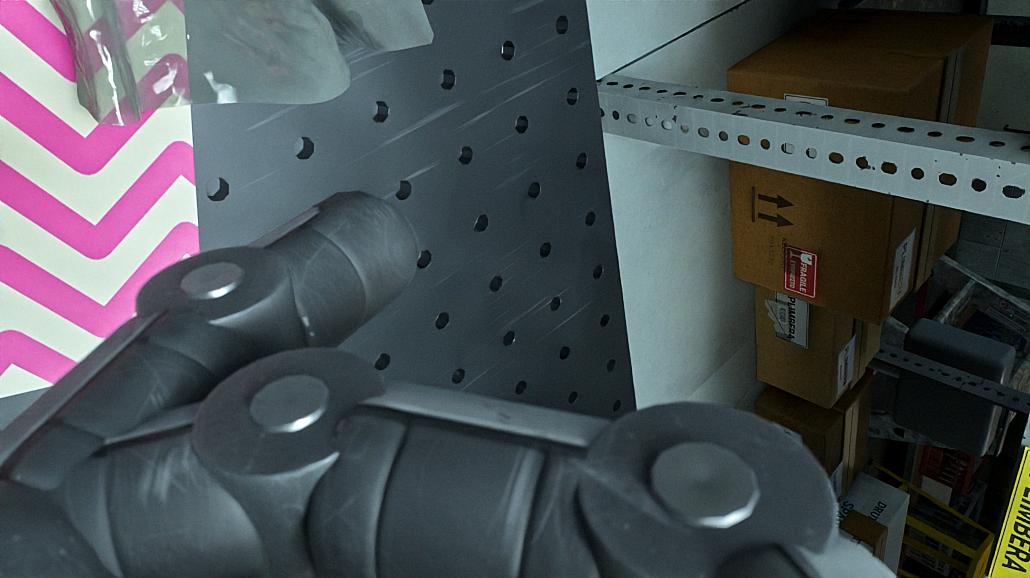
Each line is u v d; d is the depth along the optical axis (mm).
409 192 467
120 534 56
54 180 327
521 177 528
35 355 343
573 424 59
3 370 336
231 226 392
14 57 304
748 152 597
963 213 3805
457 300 522
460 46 457
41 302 338
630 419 57
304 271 85
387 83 430
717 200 929
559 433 57
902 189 519
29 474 57
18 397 347
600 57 704
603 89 688
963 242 3877
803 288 932
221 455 58
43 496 56
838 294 903
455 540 53
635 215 820
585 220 605
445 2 440
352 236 91
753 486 50
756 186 909
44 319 341
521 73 498
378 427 58
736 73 846
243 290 79
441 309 514
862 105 759
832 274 895
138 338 71
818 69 800
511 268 550
